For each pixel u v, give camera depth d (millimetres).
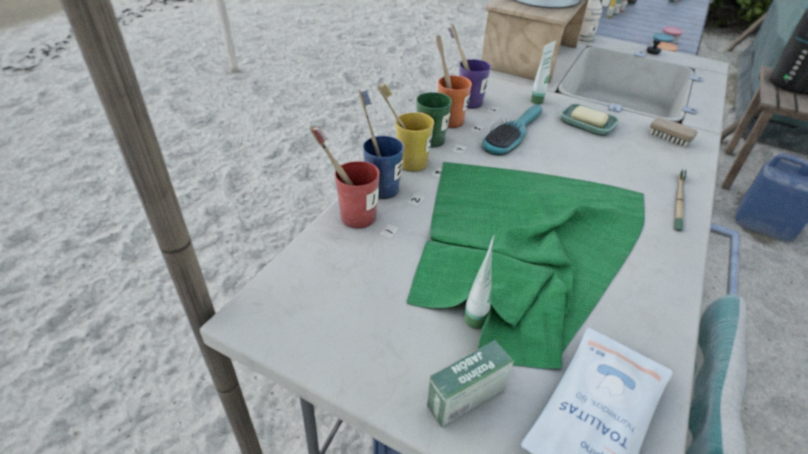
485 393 589
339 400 603
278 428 1397
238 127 2585
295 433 1388
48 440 1350
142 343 1589
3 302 1692
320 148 2464
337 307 710
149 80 2945
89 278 1784
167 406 1434
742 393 643
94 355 1551
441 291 737
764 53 2863
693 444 644
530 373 640
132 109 490
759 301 1811
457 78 1080
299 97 2851
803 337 1696
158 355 1558
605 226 860
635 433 547
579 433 542
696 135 1062
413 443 567
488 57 1309
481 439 573
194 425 1395
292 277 749
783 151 2584
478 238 819
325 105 2791
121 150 520
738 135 2477
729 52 3572
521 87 1252
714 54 3536
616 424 548
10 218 2007
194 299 671
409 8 4042
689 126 1136
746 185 2351
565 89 1318
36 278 1776
